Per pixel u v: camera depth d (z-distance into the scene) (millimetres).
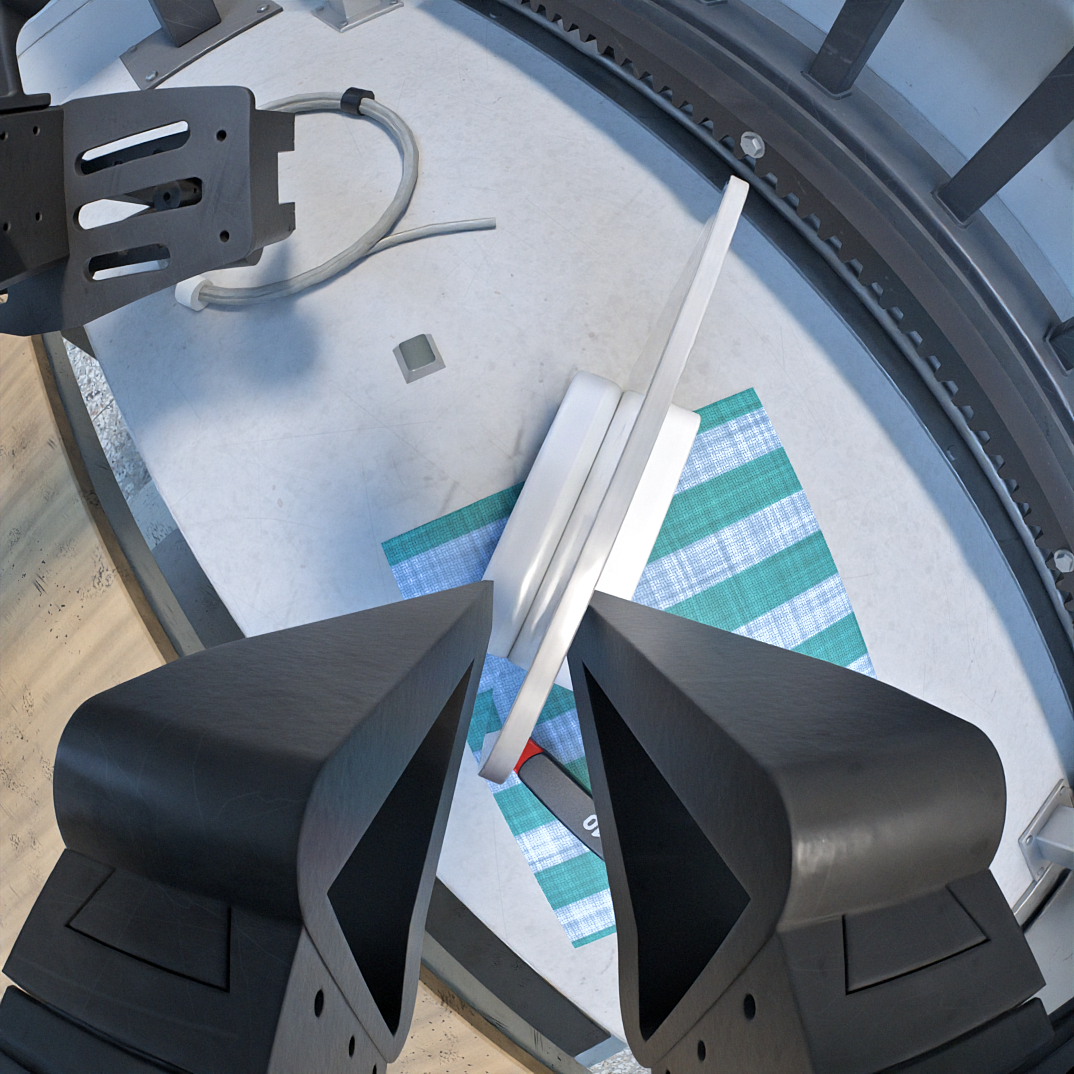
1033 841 216
